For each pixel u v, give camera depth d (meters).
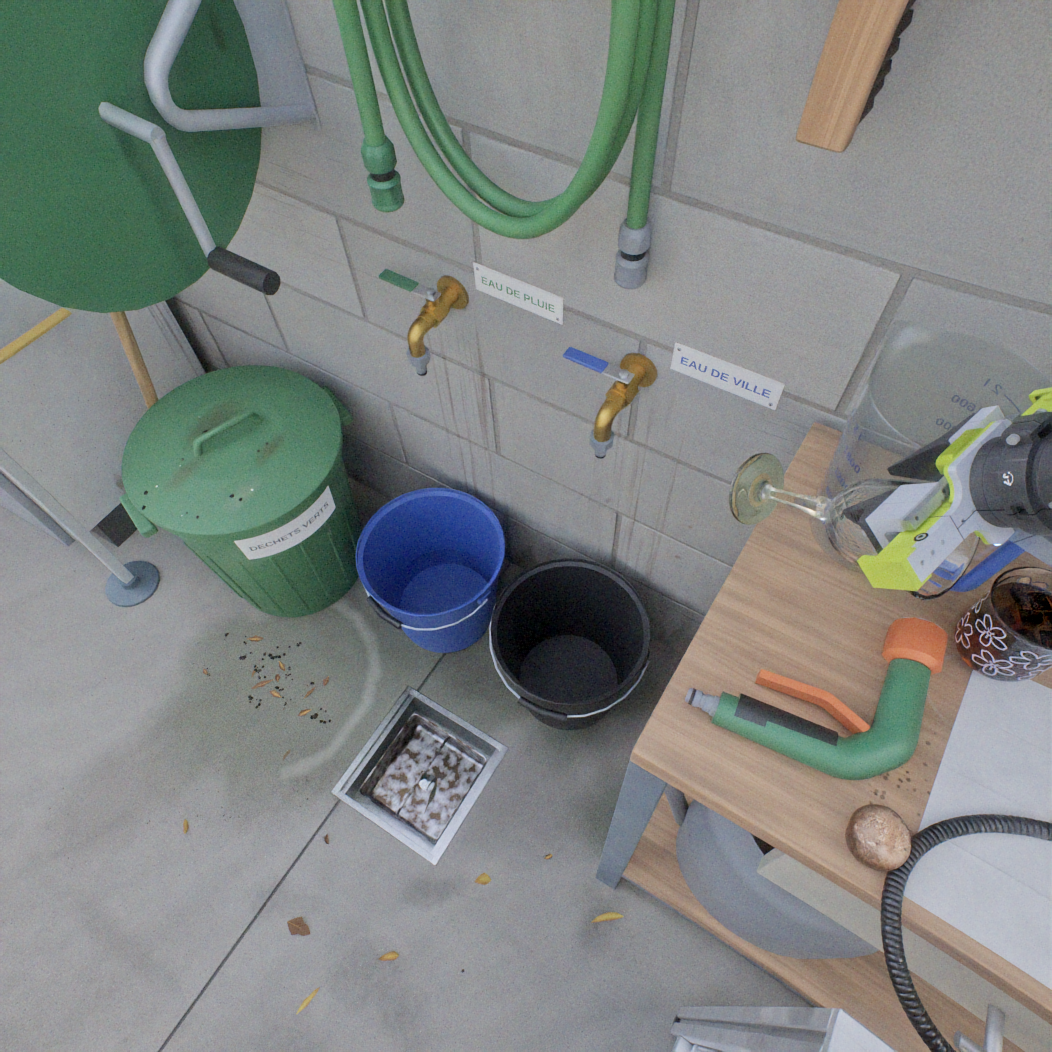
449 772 1.569
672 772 0.679
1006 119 0.599
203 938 1.348
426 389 1.340
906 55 0.600
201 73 0.864
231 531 1.275
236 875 1.397
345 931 1.343
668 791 1.033
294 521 1.349
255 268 0.868
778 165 0.704
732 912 1.021
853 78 0.558
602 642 1.580
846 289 0.760
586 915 1.342
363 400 1.504
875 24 0.532
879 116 0.634
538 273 0.973
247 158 0.956
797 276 0.777
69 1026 1.303
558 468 1.298
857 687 0.715
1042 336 0.698
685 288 0.864
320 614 1.666
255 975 1.315
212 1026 1.284
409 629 1.498
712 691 0.717
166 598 1.701
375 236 1.097
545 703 1.325
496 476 1.441
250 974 1.316
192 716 1.556
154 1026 1.291
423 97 0.792
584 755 1.485
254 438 1.355
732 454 1.031
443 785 1.556
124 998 1.313
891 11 0.525
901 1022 1.074
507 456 1.361
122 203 0.846
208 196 0.931
